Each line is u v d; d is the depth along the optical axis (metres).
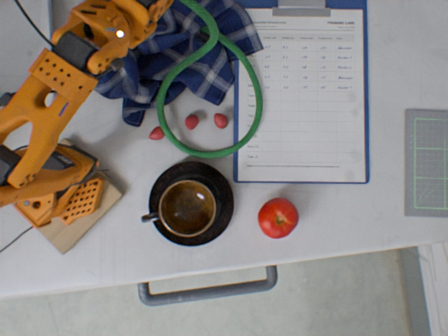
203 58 0.586
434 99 0.619
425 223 0.605
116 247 0.601
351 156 0.608
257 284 0.614
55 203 0.525
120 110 0.616
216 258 0.600
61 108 0.346
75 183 0.515
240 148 0.600
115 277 0.598
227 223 0.588
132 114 0.611
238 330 1.414
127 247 0.601
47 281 0.597
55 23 0.626
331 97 0.614
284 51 0.619
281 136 0.610
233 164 0.607
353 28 0.623
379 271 1.431
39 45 0.619
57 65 0.339
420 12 0.629
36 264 0.598
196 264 0.599
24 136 0.613
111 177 0.608
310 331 1.415
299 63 0.618
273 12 0.621
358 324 1.417
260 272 1.429
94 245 0.601
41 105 0.356
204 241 0.588
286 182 0.606
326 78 0.617
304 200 0.607
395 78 0.621
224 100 0.618
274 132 0.610
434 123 0.613
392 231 0.604
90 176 0.553
